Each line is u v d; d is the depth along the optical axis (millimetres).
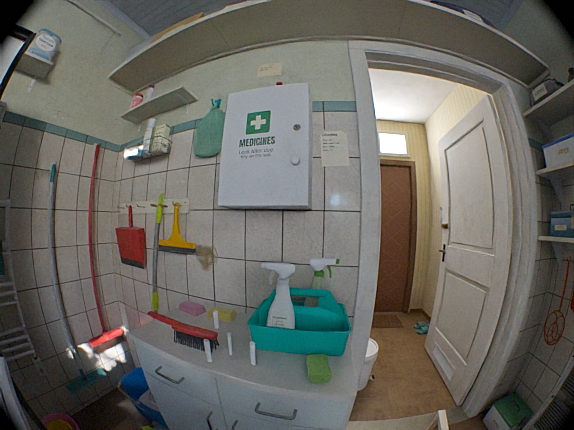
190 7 733
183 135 873
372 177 686
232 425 398
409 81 1497
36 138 387
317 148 740
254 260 797
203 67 860
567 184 321
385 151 2435
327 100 729
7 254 248
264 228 786
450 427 532
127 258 910
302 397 367
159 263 909
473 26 330
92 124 746
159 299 918
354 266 718
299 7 533
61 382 382
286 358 505
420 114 2062
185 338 513
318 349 513
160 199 848
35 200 452
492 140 718
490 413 410
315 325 612
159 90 931
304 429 379
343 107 716
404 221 2433
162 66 817
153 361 482
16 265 320
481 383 585
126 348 998
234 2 774
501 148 651
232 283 819
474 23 306
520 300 518
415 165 2357
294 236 762
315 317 612
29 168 385
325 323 607
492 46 366
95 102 714
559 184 380
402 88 1643
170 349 471
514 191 621
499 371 508
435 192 2174
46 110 393
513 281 593
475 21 296
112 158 962
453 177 1282
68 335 542
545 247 475
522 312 501
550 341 305
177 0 631
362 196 695
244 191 659
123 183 982
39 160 441
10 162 251
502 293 657
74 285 696
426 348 1450
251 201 654
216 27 624
